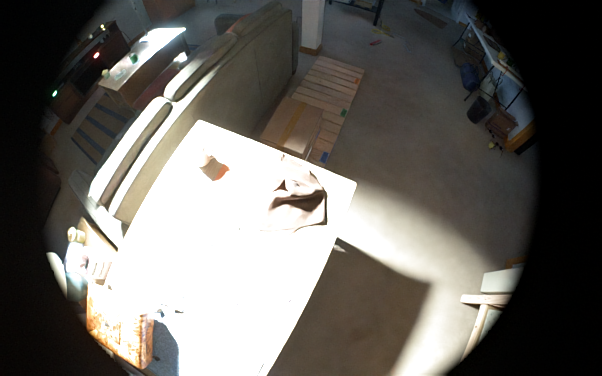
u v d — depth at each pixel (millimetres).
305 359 1049
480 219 1383
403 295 1201
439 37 2680
